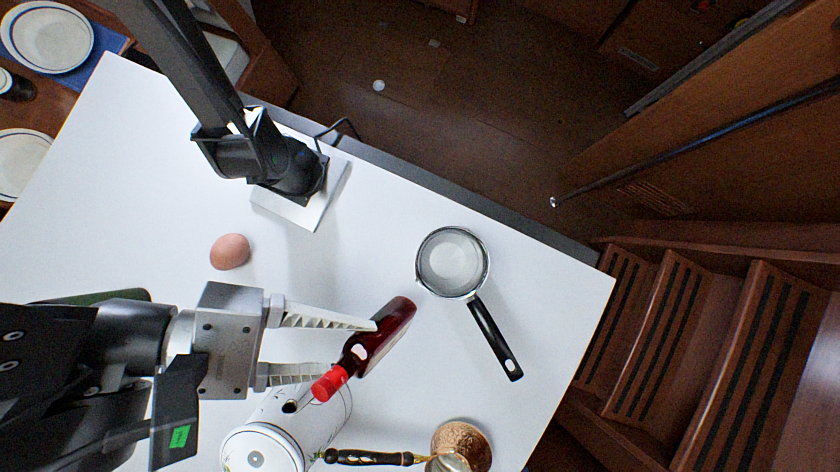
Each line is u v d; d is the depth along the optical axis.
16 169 0.579
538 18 1.371
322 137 0.462
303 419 0.317
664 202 1.004
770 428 0.543
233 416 0.431
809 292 0.562
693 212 0.958
